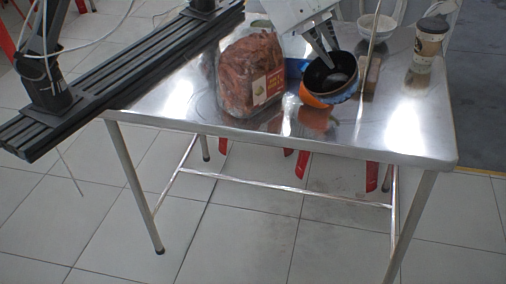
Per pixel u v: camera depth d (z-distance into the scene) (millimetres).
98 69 1035
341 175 1793
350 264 1467
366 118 927
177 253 1513
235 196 1714
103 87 970
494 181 1751
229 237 1562
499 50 2568
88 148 1956
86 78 1011
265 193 1724
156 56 1074
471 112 2107
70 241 1562
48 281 1438
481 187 1726
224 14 1274
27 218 1649
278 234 1568
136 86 1032
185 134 2019
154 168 1847
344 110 951
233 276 1440
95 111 940
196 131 948
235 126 915
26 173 1838
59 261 1498
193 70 1094
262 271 1452
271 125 915
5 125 869
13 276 1456
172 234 1577
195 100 992
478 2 3107
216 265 1473
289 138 887
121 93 993
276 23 707
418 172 1798
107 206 1687
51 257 1511
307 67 736
